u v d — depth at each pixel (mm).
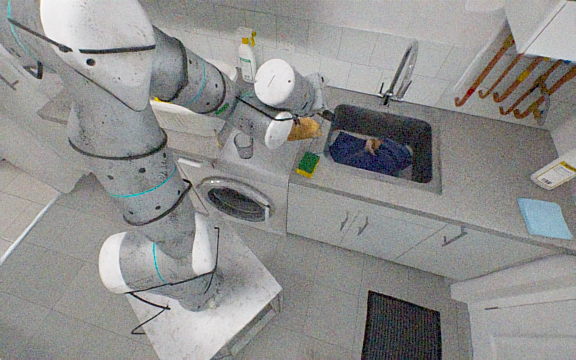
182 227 434
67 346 1450
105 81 265
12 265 1676
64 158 1800
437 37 1006
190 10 1191
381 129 1310
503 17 865
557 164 934
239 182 1312
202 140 1110
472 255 1217
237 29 1113
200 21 1223
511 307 1286
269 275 851
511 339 1248
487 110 1190
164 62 384
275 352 1455
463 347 1487
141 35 280
